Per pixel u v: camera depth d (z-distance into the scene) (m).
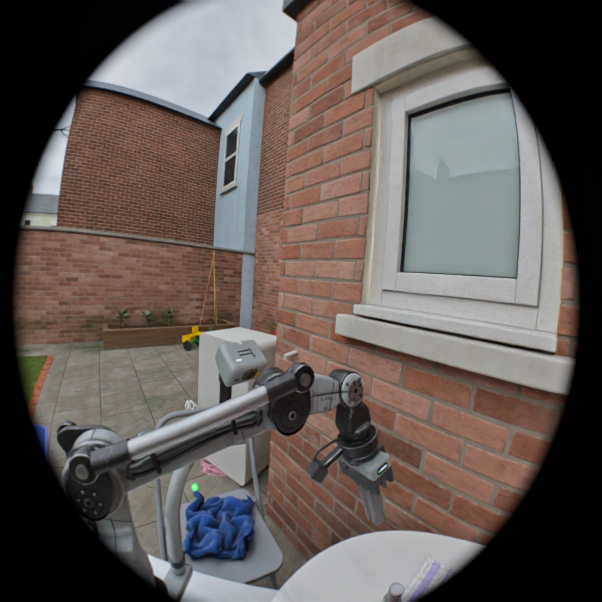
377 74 0.860
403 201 0.877
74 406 2.216
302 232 1.203
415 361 0.784
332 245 1.058
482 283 0.673
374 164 0.934
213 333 1.808
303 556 1.187
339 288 1.025
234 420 0.240
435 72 0.758
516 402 0.565
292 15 1.265
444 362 0.666
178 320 5.342
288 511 1.278
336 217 1.043
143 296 4.837
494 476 0.588
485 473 0.608
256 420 0.254
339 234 1.027
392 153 0.889
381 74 0.847
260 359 0.513
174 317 5.283
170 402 2.631
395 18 0.792
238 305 6.268
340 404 0.325
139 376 3.160
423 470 0.748
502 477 0.571
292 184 1.262
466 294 0.708
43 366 2.896
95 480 0.168
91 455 0.167
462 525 0.639
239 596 0.435
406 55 0.766
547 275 0.554
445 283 0.755
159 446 0.186
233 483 1.655
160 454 0.212
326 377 0.306
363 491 0.338
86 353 3.673
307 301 1.175
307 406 0.263
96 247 4.207
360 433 0.315
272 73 5.746
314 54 1.137
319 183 1.119
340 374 0.326
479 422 0.632
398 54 0.789
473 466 0.634
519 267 0.599
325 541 1.069
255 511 0.928
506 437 0.576
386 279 0.914
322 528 1.084
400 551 0.523
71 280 3.984
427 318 0.718
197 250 5.472
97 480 0.177
